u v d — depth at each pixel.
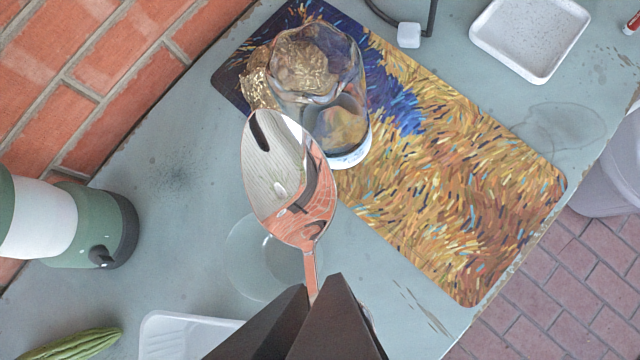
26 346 0.407
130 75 0.403
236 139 0.429
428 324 0.354
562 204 0.362
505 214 0.366
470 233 0.366
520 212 0.364
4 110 0.299
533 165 0.373
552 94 0.390
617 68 0.385
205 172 0.425
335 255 0.383
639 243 1.094
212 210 0.413
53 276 0.424
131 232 0.400
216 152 0.429
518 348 1.082
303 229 0.152
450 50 0.418
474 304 0.350
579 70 0.391
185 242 0.409
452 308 0.355
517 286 1.127
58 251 0.319
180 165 0.432
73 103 0.360
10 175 0.259
